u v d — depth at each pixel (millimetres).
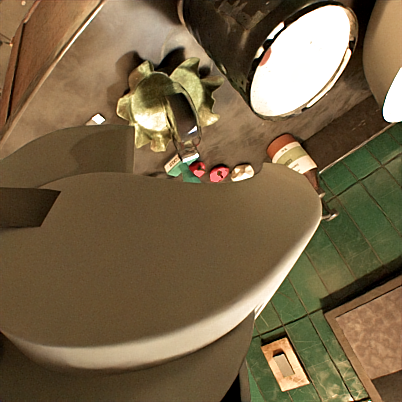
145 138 279
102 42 173
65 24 268
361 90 418
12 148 216
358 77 373
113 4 151
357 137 453
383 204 422
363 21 259
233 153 434
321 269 462
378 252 411
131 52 193
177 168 360
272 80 122
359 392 372
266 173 75
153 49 199
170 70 213
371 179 442
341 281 436
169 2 166
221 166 439
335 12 94
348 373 389
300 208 57
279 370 445
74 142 66
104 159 91
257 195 58
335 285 440
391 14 171
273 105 143
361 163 458
